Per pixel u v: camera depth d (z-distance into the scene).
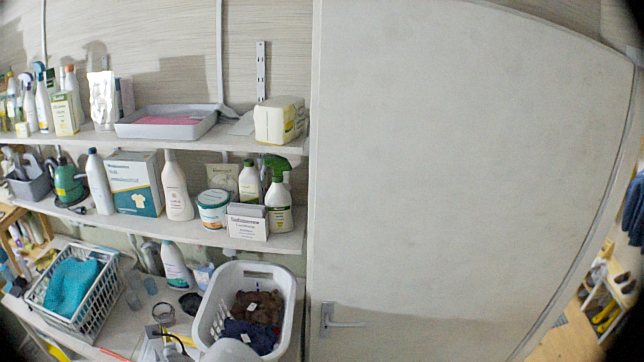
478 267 0.901
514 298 0.985
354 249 0.864
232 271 1.066
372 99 0.691
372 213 0.814
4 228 0.964
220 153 1.090
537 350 1.595
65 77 0.917
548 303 1.058
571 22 0.786
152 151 1.001
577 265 0.935
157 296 1.151
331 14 0.617
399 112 0.702
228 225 0.936
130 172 0.940
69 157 1.144
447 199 0.794
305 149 1.067
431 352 1.117
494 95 0.673
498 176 0.763
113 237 1.314
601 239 0.873
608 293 1.723
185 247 1.288
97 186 0.939
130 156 0.959
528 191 0.782
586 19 0.766
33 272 1.073
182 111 0.991
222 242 0.928
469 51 0.634
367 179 0.773
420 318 1.004
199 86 0.994
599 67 0.608
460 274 0.912
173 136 0.807
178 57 0.954
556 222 0.832
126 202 0.991
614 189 0.775
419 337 1.059
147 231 0.940
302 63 0.950
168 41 0.931
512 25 0.597
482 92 0.672
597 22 0.758
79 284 0.902
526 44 0.612
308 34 0.911
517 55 0.627
